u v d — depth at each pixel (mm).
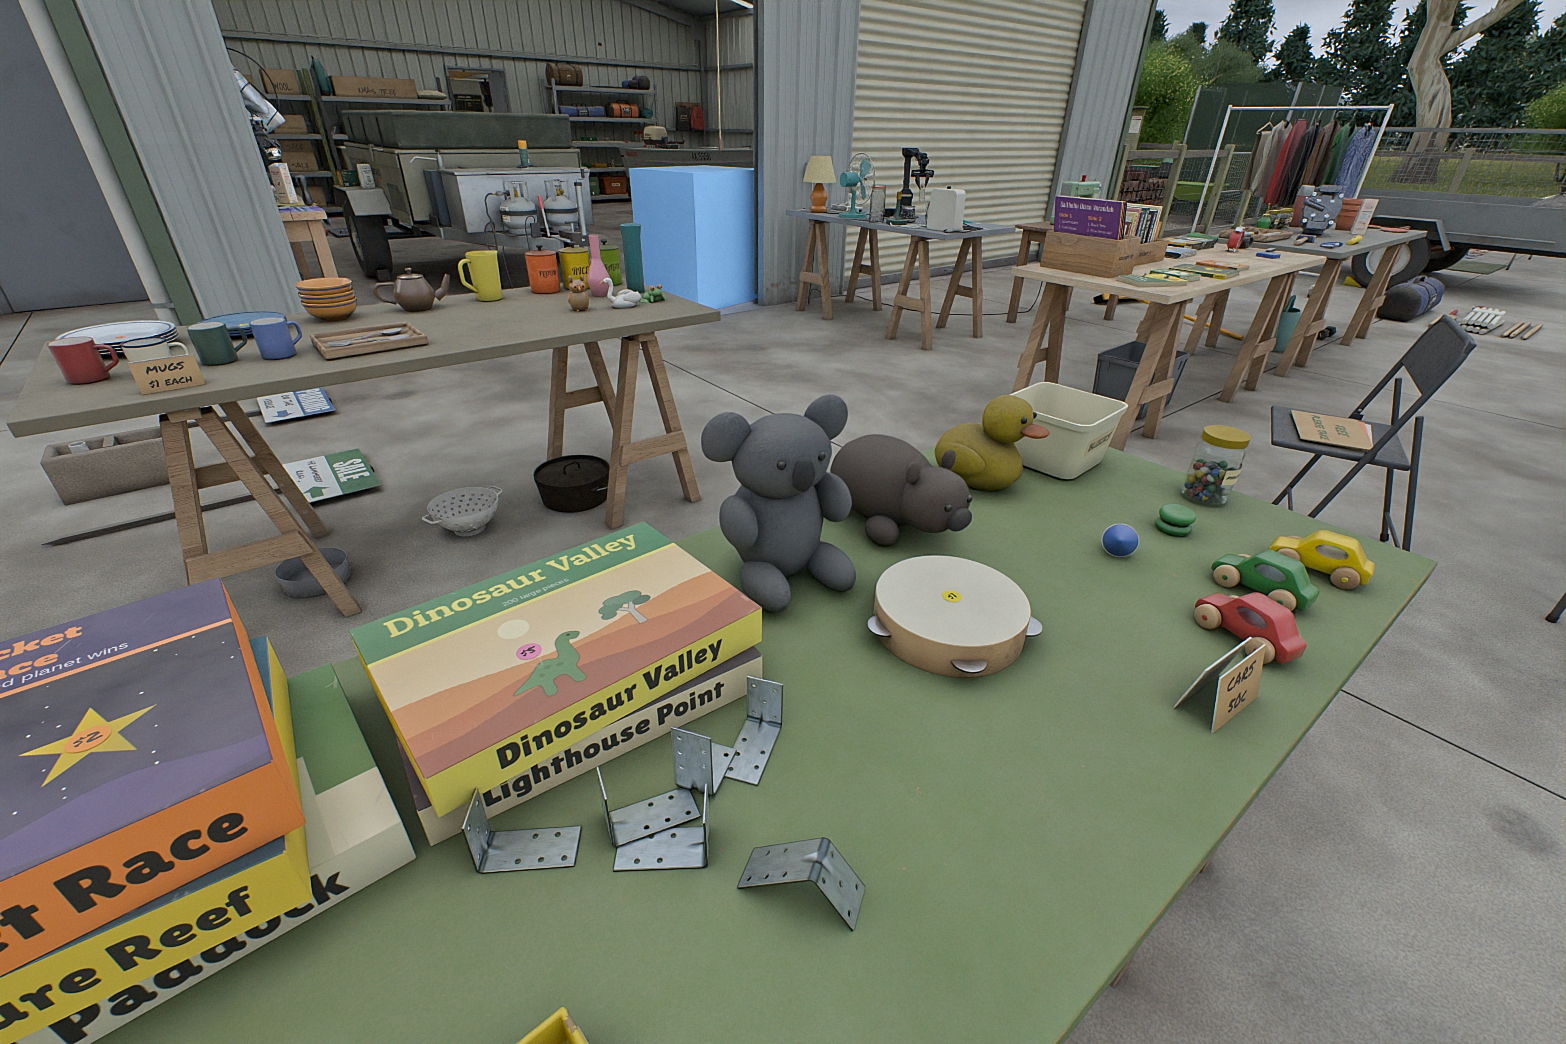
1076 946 548
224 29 9244
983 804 662
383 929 550
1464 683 1922
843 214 4921
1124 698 789
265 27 9540
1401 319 5689
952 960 537
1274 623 826
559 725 632
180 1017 494
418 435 3297
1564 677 1951
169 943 466
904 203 4949
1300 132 6369
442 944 541
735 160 8424
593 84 12407
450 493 2570
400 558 2373
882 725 747
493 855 605
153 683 531
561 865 598
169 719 500
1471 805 1570
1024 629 822
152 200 3270
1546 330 5532
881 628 849
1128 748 725
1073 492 1238
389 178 5789
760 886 570
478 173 5174
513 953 536
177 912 460
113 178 3248
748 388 3970
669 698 711
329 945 539
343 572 2224
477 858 589
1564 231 5938
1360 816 1540
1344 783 1617
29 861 404
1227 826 647
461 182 5138
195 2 3118
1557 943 1303
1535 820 1539
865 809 655
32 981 425
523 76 11684
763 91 5000
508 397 3771
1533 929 1326
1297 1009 1197
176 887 461
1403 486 3004
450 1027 492
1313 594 919
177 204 3348
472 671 666
